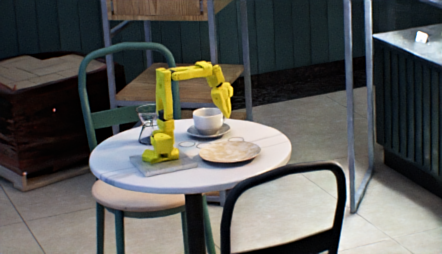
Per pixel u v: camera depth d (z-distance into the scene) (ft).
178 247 15.171
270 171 9.334
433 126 15.863
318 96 20.969
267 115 20.110
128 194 12.894
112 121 13.490
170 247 15.185
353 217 15.760
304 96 21.014
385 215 15.758
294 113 20.129
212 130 11.831
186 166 11.062
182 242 15.313
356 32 22.130
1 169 17.757
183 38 20.834
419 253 14.566
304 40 21.758
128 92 16.389
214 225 15.781
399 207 15.987
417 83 16.069
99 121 13.418
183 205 12.759
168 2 15.631
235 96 21.252
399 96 16.601
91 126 13.350
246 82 17.392
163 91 11.122
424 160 16.247
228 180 10.736
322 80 21.892
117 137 12.062
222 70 17.164
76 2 19.912
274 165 11.035
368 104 16.984
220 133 11.907
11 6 19.500
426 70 15.784
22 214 16.519
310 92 21.222
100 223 13.663
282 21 21.481
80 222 16.134
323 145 18.522
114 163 11.334
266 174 9.312
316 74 22.054
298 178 17.238
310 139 18.824
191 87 16.438
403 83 16.373
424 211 15.803
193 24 20.834
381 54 16.826
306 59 21.881
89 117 13.337
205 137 11.824
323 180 17.104
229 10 21.024
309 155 18.130
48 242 15.545
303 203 16.327
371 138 17.136
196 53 21.007
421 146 16.200
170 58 13.558
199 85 16.508
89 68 17.910
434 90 15.677
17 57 18.796
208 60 21.132
